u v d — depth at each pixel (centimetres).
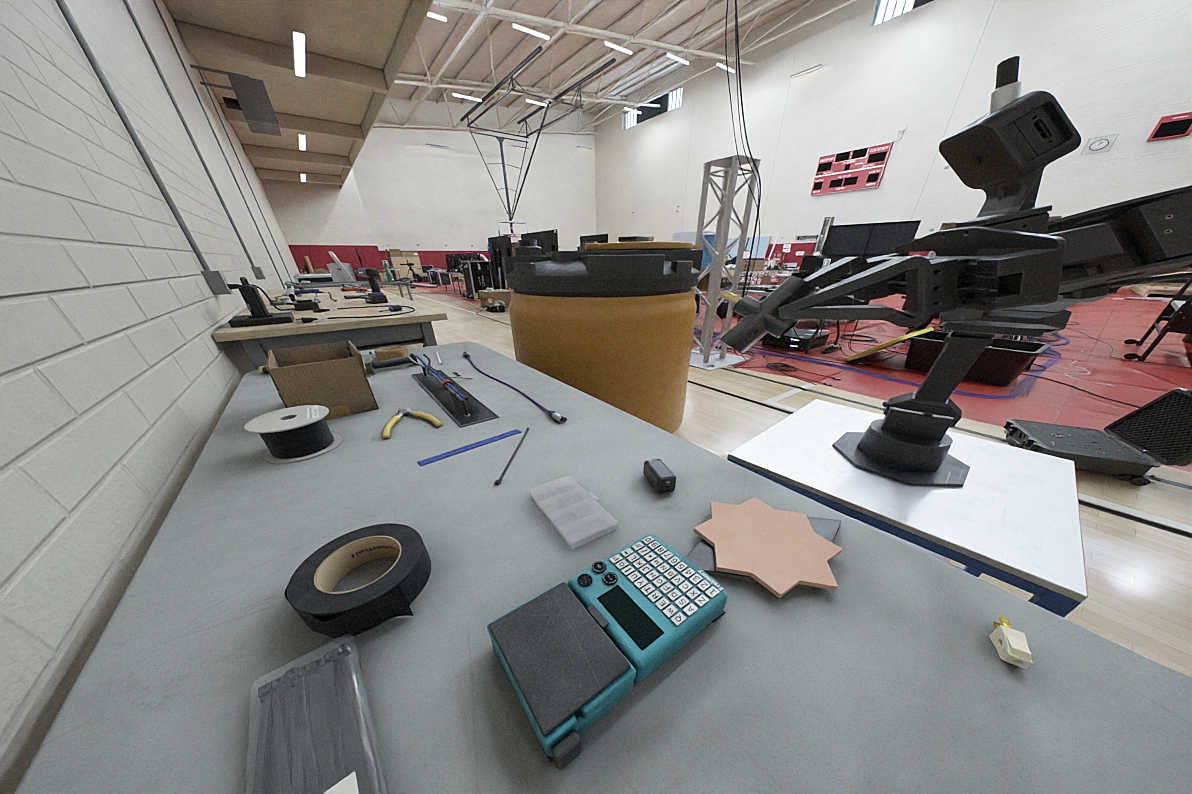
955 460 70.1
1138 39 947.2
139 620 36.2
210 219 184.4
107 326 63.9
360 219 1387.2
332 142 872.7
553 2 1259.4
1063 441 163.7
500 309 663.0
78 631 38.0
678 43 1658.2
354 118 727.9
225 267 174.0
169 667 32.0
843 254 1262.3
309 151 941.5
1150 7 922.2
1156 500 140.2
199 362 97.4
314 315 150.5
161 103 180.7
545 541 45.7
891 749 26.1
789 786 24.3
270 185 1215.1
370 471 61.4
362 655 32.8
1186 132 929.9
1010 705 28.6
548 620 31.5
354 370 80.9
